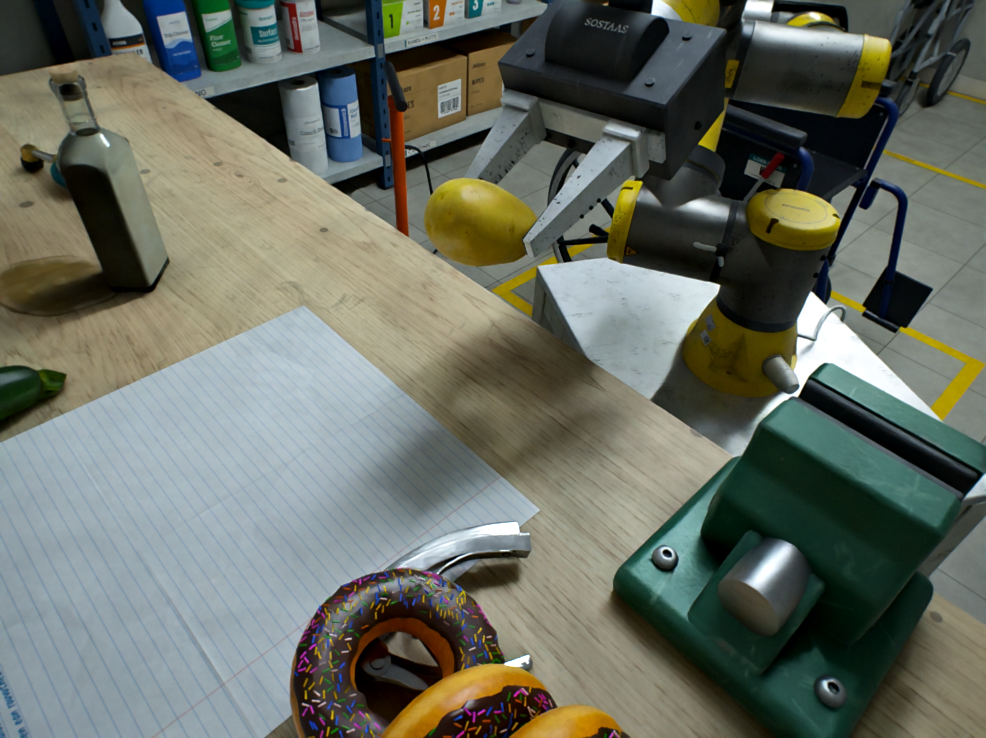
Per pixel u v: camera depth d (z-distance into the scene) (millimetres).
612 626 402
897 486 344
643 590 393
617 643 395
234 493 458
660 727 362
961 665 396
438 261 673
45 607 395
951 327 2106
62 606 395
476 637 339
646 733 360
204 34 1922
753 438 381
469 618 345
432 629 342
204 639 385
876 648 373
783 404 385
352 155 2440
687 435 517
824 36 547
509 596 413
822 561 359
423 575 355
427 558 395
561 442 506
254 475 470
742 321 728
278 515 447
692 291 911
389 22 2267
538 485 476
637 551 414
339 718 297
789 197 689
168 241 676
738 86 573
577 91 444
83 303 598
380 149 2480
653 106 413
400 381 546
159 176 771
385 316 606
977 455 362
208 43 1938
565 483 478
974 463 358
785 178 1491
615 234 708
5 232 674
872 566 348
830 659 367
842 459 355
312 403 522
